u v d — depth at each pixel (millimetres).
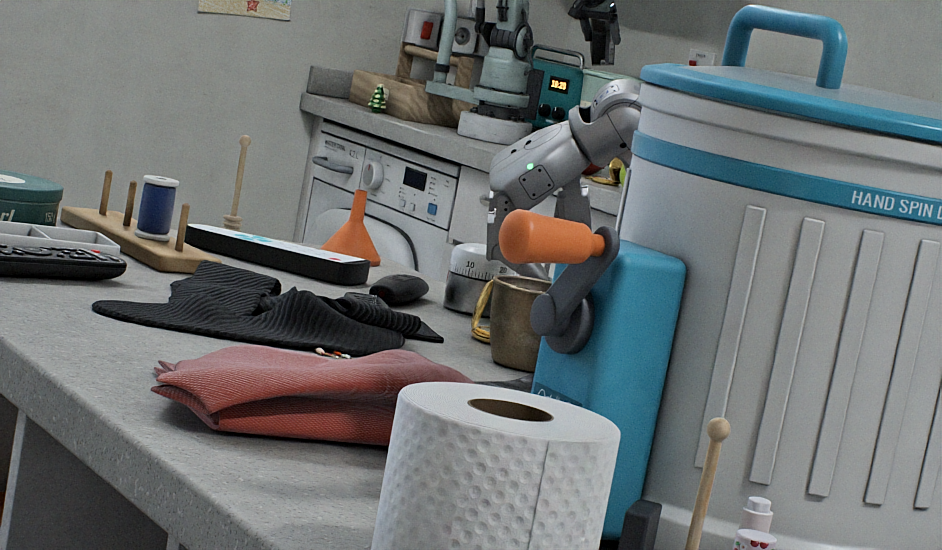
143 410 1382
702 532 1216
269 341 1680
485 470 1043
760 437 1204
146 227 2010
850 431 1200
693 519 1116
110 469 1330
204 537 1203
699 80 1221
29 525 1549
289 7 4624
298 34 4651
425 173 4257
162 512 1256
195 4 4520
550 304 1213
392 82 4467
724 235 1210
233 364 1501
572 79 4628
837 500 1206
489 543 1047
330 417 1382
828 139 1178
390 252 4275
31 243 1885
